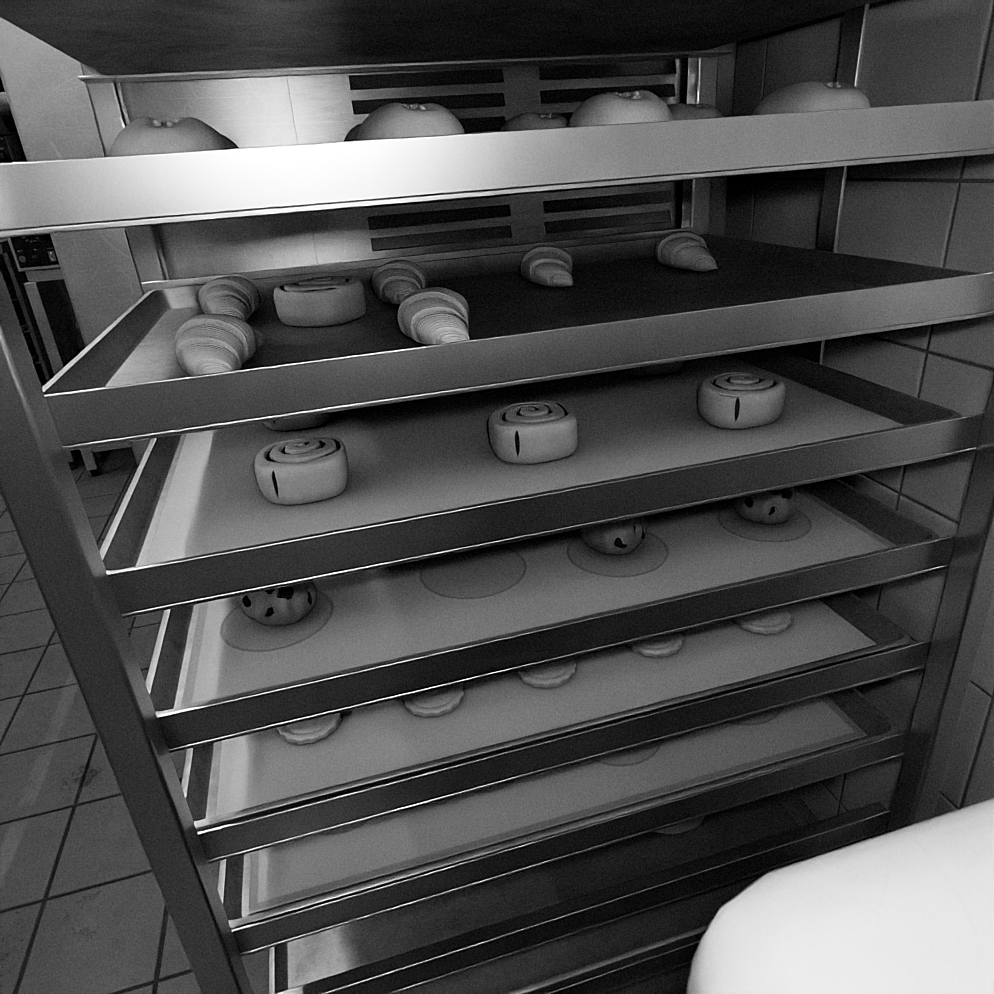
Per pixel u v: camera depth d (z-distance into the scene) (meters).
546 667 0.625
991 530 0.526
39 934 1.123
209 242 0.738
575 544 0.628
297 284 0.587
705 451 0.541
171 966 1.063
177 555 0.447
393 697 0.469
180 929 0.465
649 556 0.601
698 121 0.374
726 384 0.582
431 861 0.579
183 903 0.457
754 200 0.893
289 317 0.571
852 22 0.585
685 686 0.600
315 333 0.550
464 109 0.753
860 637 0.643
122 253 0.721
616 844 0.811
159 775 0.414
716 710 0.559
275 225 0.749
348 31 0.494
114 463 3.001
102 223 0.320
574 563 0.599
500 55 0.665
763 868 0.663
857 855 0.142
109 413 0.352
